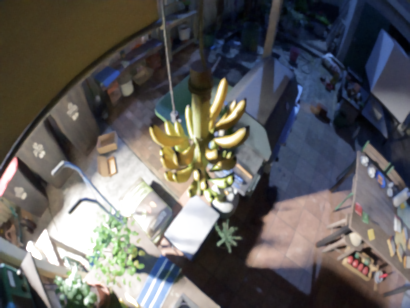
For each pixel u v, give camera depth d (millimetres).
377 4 2139
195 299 822
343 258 1669
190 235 1522
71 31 348
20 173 1232
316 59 4227
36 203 1574
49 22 269
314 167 2331
